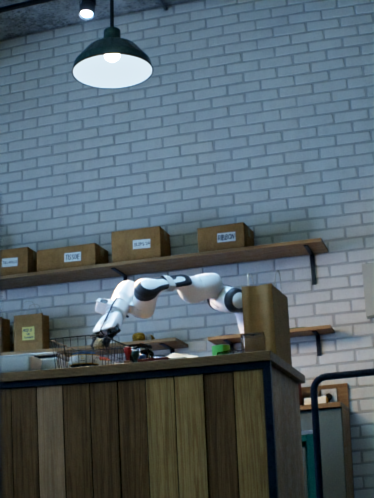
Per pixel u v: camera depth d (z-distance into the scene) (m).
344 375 2.922
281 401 3.223
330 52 5.446
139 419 3.109
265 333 3.414
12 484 3.178
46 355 3.399
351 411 4.940
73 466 3.133
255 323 3.436
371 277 4.998
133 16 5.874
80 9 5.286
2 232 5.768
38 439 3.189
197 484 3.001
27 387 3.245
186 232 5.432
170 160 5.565
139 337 5.180
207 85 5.614
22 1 5.654
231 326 5.230
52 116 5.862
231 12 5.689
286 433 3.252
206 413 3.052
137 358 3.295
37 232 5.699
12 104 5.968
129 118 5.706
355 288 5.089
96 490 3.091
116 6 5.795
